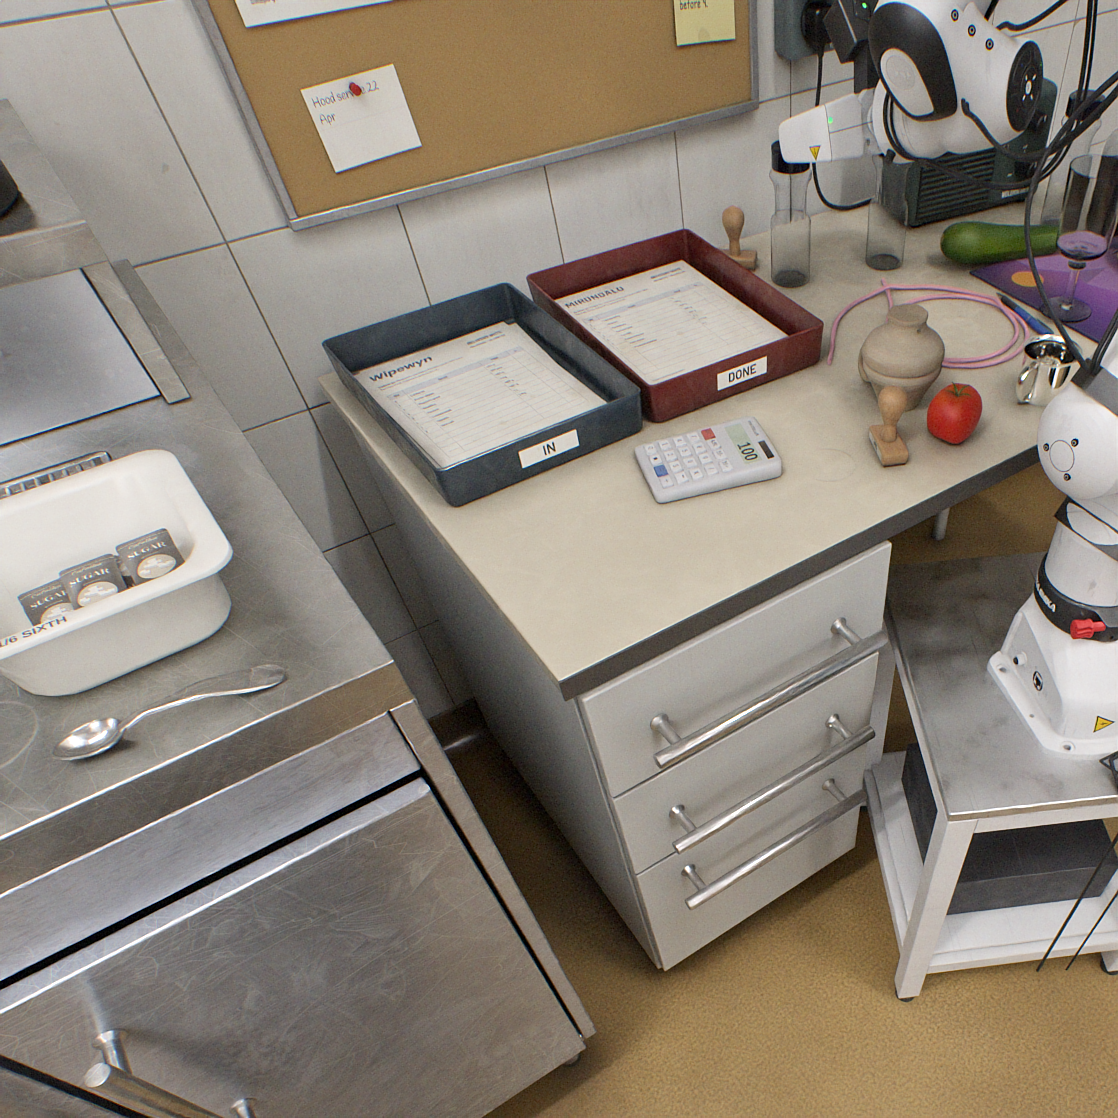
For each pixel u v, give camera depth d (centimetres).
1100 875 126.3
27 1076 61.1
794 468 95.5
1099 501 85.1
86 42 80.3
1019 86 82.7
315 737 58.7
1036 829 127.6
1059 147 70.4
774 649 92.7
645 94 110.3
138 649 56.2
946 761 96.5
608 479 94.4
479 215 109.6
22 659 52.1
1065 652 93.7
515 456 91.2
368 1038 83.5
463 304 108.3
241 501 68.1
